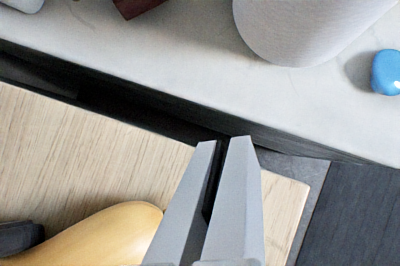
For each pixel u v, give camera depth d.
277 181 0.430
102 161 0.444
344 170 1.269
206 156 0.153
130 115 1.327
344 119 0.447
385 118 0.444
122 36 0.467
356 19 0.285
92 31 0.470
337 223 1.266
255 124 0.485
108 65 0.467
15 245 0.356
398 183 1.257
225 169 0.143
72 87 1.190
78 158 0.446
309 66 0.449
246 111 0.455
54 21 0.474
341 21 0.286
